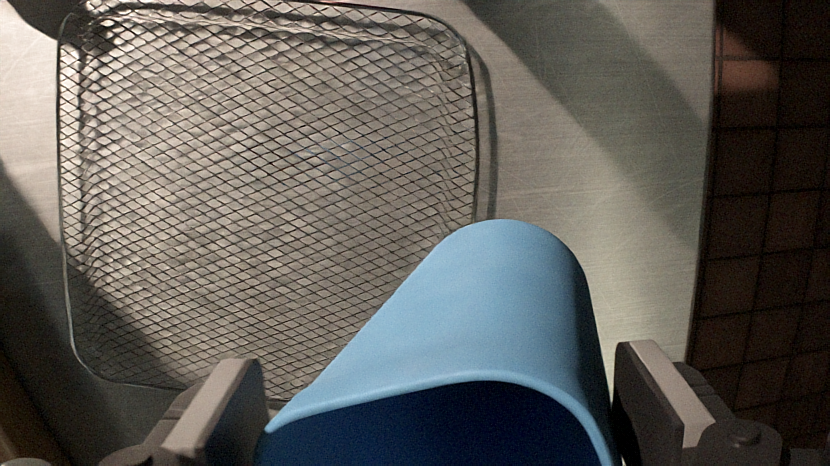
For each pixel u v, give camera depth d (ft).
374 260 1.456
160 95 1.276
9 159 1.303
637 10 1.285
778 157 4.622
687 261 1.516
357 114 1.323
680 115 1.377
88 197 1.352
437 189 1.404
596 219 1.457
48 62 1.234
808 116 4.511
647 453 0.358
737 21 4.208
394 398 0.575
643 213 1.460
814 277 5.063
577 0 1.271
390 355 0.398
